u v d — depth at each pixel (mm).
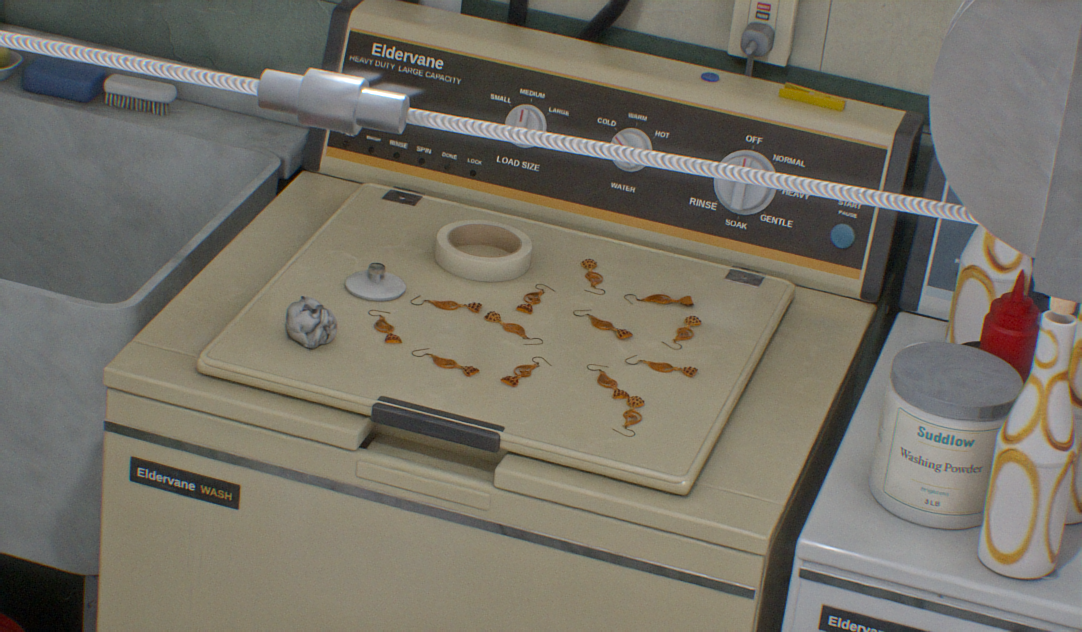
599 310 2920
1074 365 2603
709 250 3093
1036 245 1048
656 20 3231
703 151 3085
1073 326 2477
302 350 2769
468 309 2888
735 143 3075
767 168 3060
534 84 3126
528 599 2697
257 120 3403
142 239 3412
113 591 2849
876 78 3178
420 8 3207
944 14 3121
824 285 3065
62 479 3042
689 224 3095
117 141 3373
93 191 3408
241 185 3344
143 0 3425
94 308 2922
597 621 2684
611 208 3115
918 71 3159
